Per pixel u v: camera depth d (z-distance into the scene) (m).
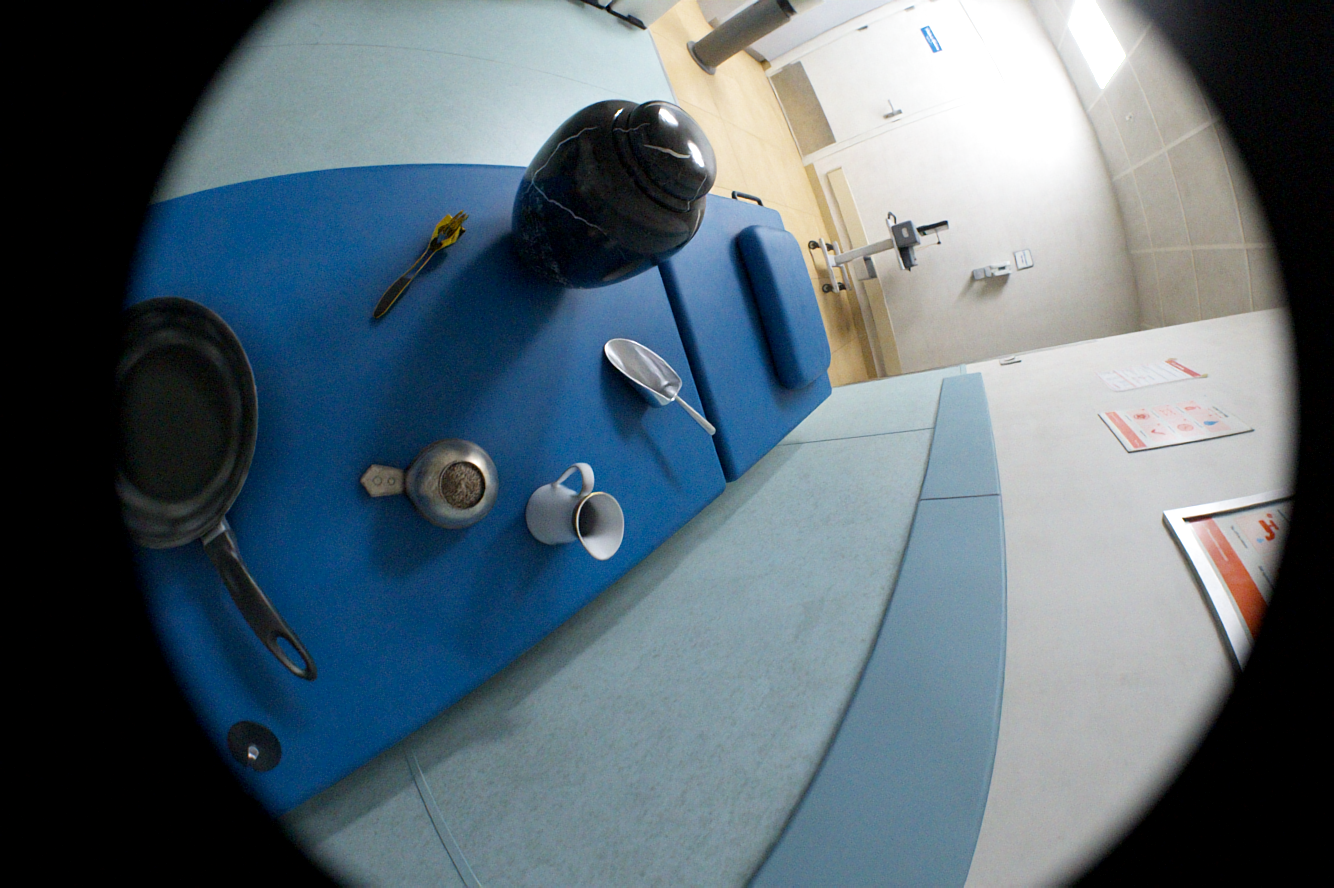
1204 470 0.308
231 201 0.175
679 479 0.631
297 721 0.174
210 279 0.169
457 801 0.268
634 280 0.610
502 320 0.430
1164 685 0.148
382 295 0.318
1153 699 0.146
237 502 0.187
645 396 0.561
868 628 0.423
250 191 0.191
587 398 0.516
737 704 0.375
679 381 0.592
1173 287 1.370
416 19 0.717
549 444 0.463
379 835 0.196
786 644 0.448
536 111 1.125
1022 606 0.339
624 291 0.591
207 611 0.140
